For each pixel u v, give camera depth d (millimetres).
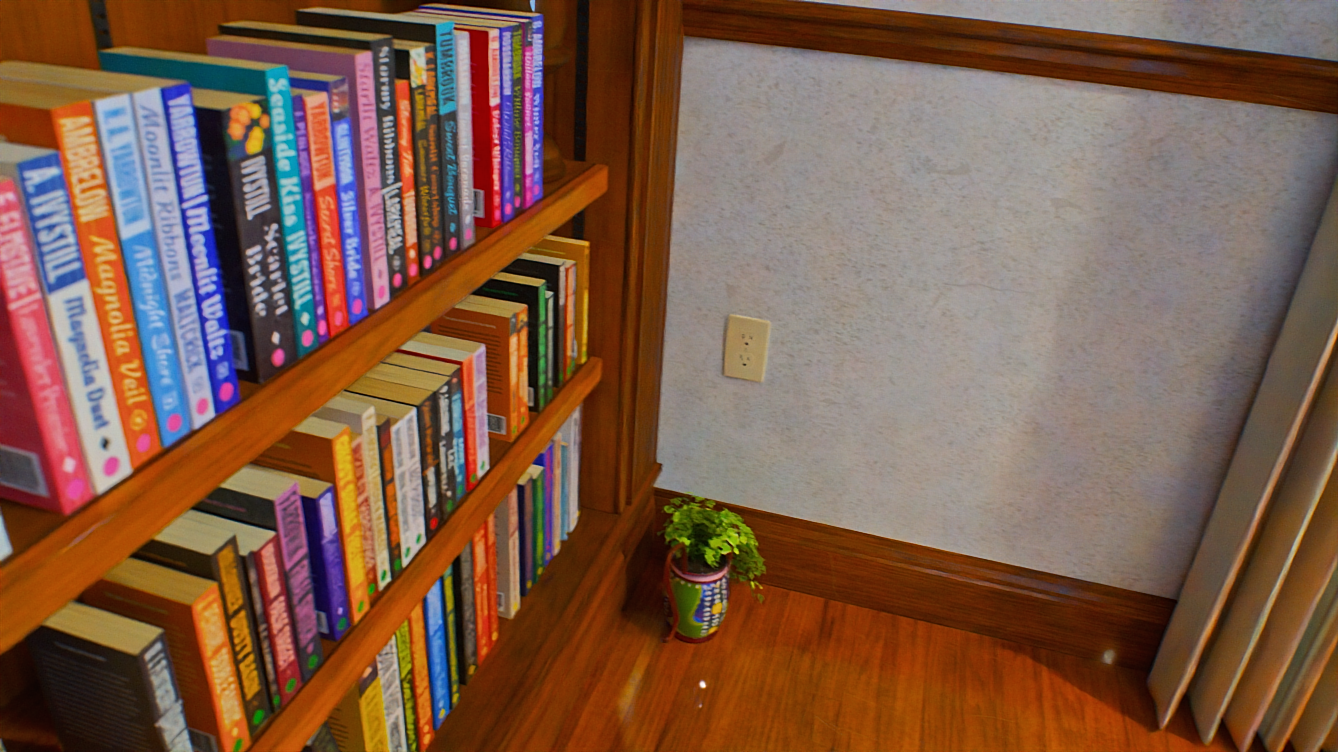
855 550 1686
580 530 1546
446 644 1145
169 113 577
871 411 1578
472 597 1200
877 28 1309
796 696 1525
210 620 703
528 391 1288
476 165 1033
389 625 940
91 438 566
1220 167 1273
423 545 1029
